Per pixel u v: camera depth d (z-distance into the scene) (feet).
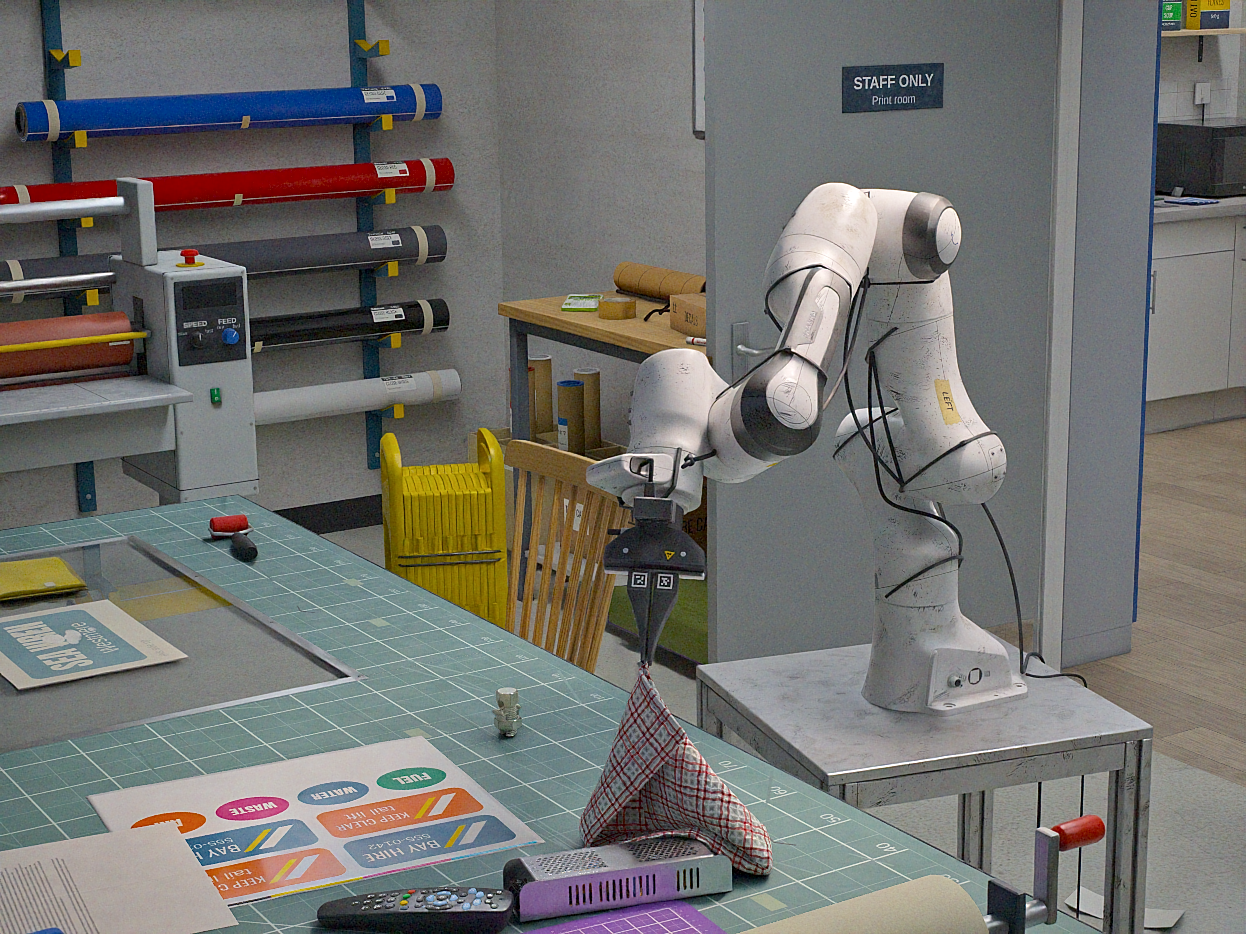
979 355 16.388
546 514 21.513
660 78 20.839
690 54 20.348
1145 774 9.047
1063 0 16.282
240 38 21.907
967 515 16.640
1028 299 16.531
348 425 23.407
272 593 10.794
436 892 7.033
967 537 16.683
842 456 9.309
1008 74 16.003
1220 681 18.214
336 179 22.181
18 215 16.222
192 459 16.592
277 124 21.763
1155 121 17.954
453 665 9.630
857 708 9.278
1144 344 18.386
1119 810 9.081
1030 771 8.856
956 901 5.856
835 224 8.173
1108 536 18.584
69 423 16.038
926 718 9.142
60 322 16.427
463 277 23.834
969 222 16.086
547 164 22.909
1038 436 16.859
